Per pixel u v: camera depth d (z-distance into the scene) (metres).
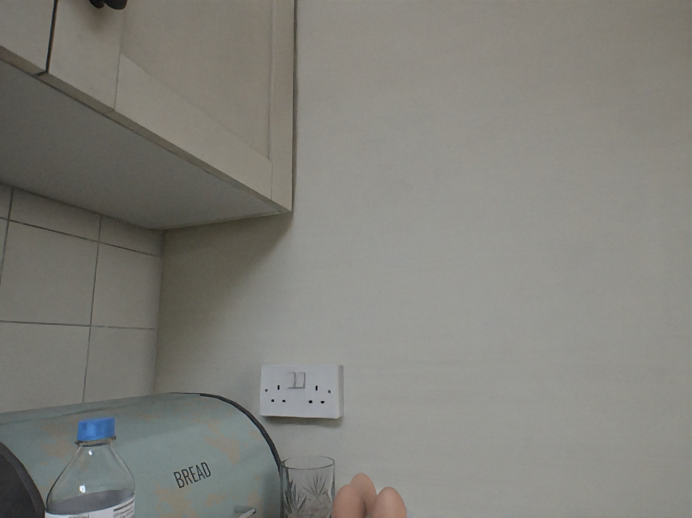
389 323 0.749
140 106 0.507
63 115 0.480
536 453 0.638
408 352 0.729
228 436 0.665
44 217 0.719
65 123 0.496
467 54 0.782
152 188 0.695
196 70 0.616
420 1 0.835
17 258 0.676
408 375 0.723
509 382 0.667
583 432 0.621
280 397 0.761
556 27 0.734
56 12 0.422
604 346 0.630
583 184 0.677
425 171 0.773
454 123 0.769
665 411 0.592
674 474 0.577
